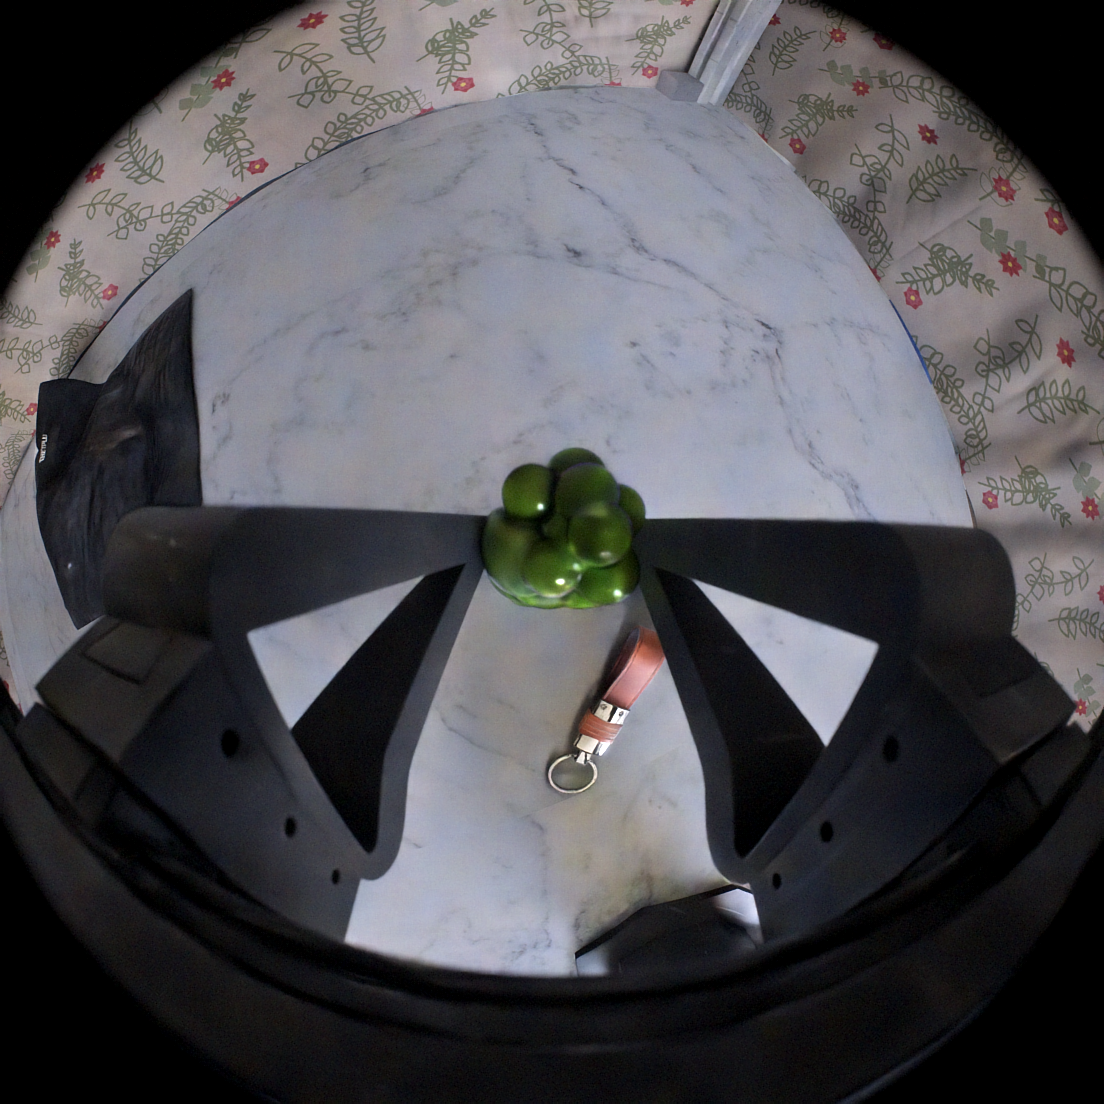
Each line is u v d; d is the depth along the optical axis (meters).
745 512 0.251
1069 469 0.134
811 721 0.266
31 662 0.178
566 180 0.231
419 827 0.238
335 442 0.226
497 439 0.235
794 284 0.251
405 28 0.086
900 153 0.124
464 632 0.237
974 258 0.138
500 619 0.239
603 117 0.229
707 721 0.057
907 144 0.108
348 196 0.214
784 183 0.248
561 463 0.075
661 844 0.258
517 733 0.242
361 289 0.222
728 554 0.052
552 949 0.255
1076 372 0.090
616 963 0.252
